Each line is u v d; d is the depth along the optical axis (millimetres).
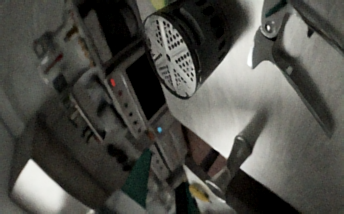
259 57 138
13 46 916
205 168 657
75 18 1124
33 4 974
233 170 247
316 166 144
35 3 993
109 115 2054
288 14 101
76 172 2067
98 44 1254
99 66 1365
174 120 2541
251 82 185
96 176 2586
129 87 1738
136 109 1921
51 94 1583
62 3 1302
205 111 317
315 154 140
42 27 1200
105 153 2613
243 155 252
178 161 3080
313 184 159
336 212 120
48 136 1570
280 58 128
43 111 1533
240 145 258
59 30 1387
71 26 1497
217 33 165
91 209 1584
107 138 2556
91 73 1917
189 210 92
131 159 3169
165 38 156
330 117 104
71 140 2015
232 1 142
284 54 127
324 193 141
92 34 1206
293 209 779
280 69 124
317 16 76
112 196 51
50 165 1581
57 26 1368
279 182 233
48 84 1506
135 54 1647
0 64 793
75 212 1393
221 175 240
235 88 215
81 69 1845
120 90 1664
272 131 195
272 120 185
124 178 3183
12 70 991
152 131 2251
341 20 56
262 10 107
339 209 113
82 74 1826
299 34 101
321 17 73
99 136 2112
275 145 202
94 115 2155
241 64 183
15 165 895
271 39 118
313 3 74
